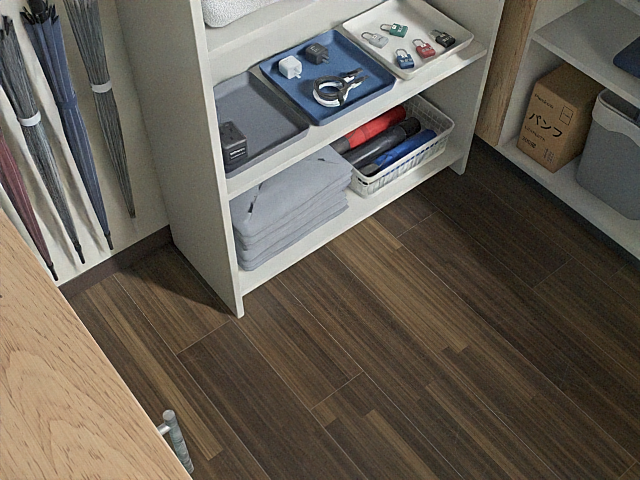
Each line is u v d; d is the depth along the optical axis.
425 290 1.771
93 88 1.299
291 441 1.539
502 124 1.867
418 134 1.894
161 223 1.791
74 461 0.640
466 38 1.666
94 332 1.693
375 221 1.898
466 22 1.680
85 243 1.664
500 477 1.497
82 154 1.387
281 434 1.548
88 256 1.698
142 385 1.613
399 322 1.716
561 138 1.780
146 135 1.572
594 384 1.625
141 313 1.725
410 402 1.595
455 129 1.910
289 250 1.727
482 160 2.032
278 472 1.499
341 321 1.716
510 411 1.584
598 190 1.798
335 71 1.607
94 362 0.698
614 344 1.686
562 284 1.785
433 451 1.529
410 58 1.614
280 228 1.629
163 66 1.263
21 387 0.682
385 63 1.610
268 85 1.582
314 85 1.538
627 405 1.595
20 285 0.750
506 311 1.737
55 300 0.739
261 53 1.608
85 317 1.717
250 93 1.561
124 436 0.654
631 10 1.690
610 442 1.544
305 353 1.665
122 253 1.762
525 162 1.892
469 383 1.624
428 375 1.634
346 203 1.775
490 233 1.878
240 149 1.418
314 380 1.624
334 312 1.731
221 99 1.549
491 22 1.617
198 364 1.646
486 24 1.633
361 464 1.511
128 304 1.739
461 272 1.804
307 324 1.711
